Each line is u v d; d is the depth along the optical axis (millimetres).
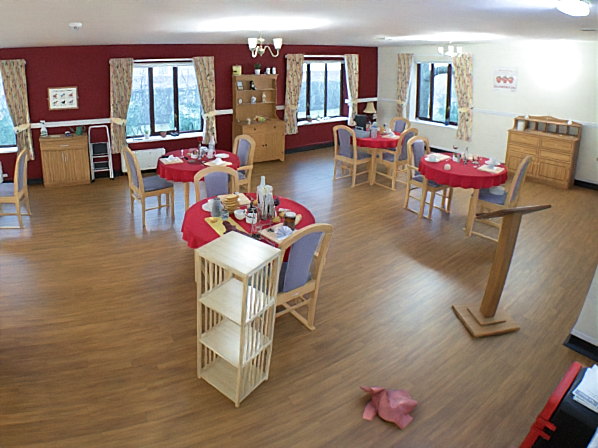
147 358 2027
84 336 2222
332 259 3125
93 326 2338
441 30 3420
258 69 6669
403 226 3593
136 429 1470
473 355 1611
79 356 2019
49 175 5407
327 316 2322
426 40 5181
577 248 2326
